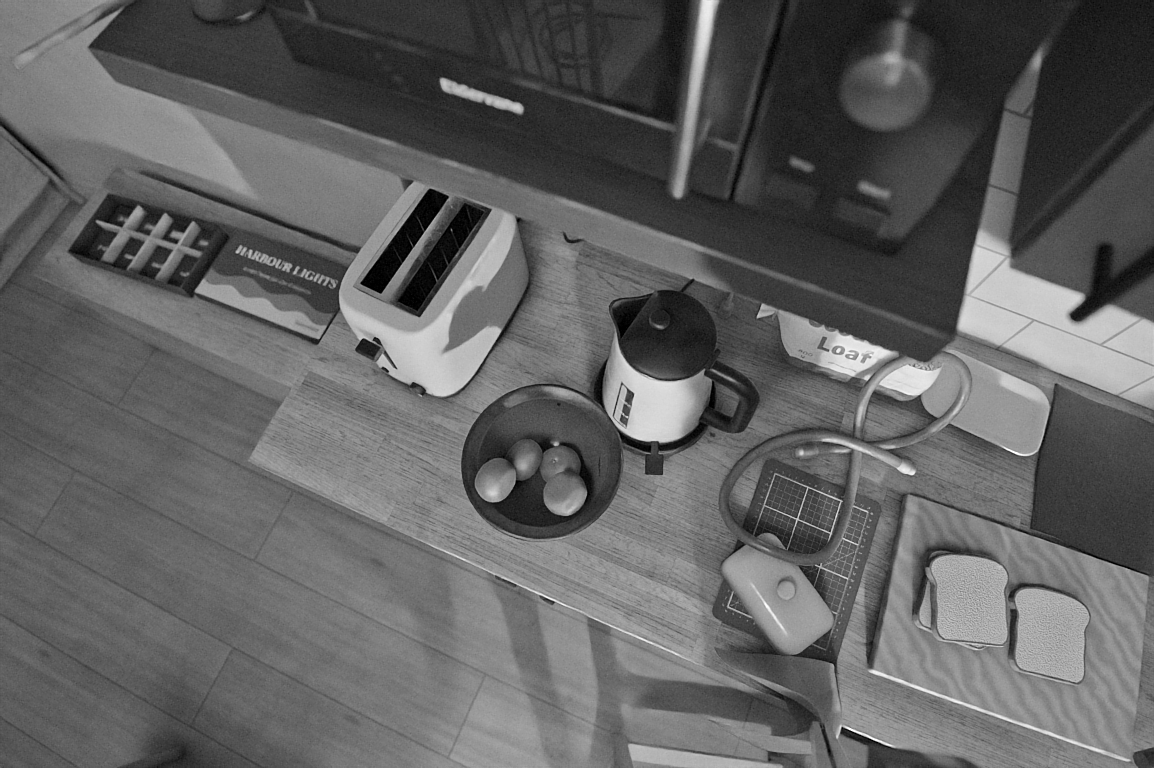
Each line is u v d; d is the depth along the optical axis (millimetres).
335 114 467
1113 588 829
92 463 1883
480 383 965
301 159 1357
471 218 878
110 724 1634
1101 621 815
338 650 1694
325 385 969
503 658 1683
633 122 387
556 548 880
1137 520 874
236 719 1637
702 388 791
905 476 906
